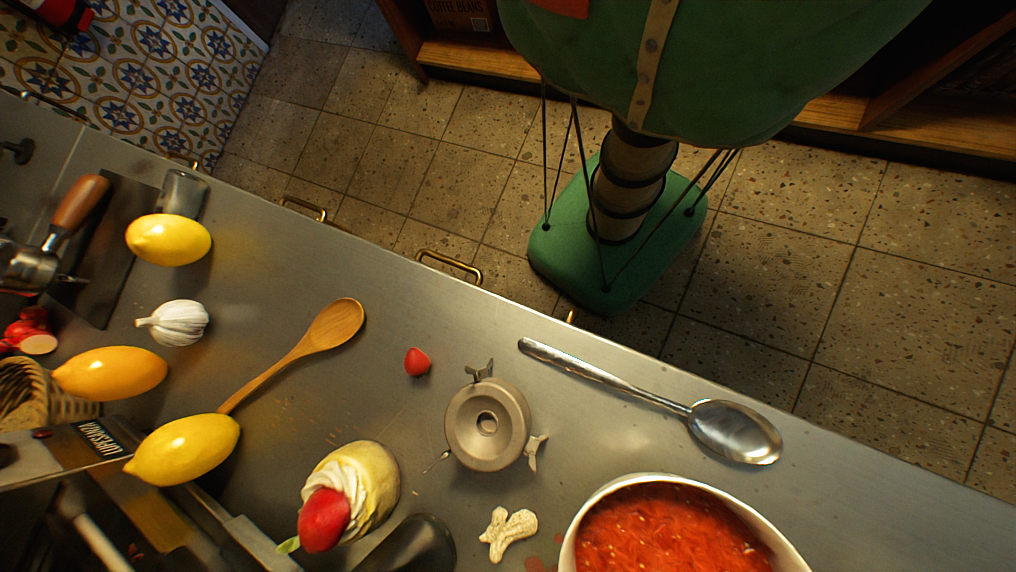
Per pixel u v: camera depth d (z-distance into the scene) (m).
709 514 0.191
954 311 0.856
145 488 0.289
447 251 1.308
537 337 0.265
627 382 0.231
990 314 0.835
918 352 0.863
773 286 0.977
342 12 1.703
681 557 0.192
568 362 0.247
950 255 0.875
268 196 1.645
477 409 0.230
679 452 0.225
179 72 1.536
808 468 0.204
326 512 0.227
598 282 0.949
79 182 0.428
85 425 0.325
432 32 1.351
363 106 1.558
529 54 0.333
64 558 0.296
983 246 0.859
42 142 0.552
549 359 0.253
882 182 0.942
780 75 0.205
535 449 0.212
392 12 1.170
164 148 1.588
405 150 1.446
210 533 0.290
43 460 0.276
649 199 0.707
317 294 0.336
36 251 0.396
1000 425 0.800
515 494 0.251
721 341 0.993
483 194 1.302
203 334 0.373
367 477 0.249
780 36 0.182
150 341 0.397
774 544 0.169
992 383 0.815
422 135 1.433
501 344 0.273
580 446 0.243
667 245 0.912
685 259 1.057
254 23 1.735
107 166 0.484
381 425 0.292
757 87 0.216
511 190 1.270
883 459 0.195
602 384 0.246
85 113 1.332
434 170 1.386
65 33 1.173
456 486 0.265
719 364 0.985
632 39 0.234
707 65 0.216
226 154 1.789
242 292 0.366
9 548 0.259
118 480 0.286
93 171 0.493
